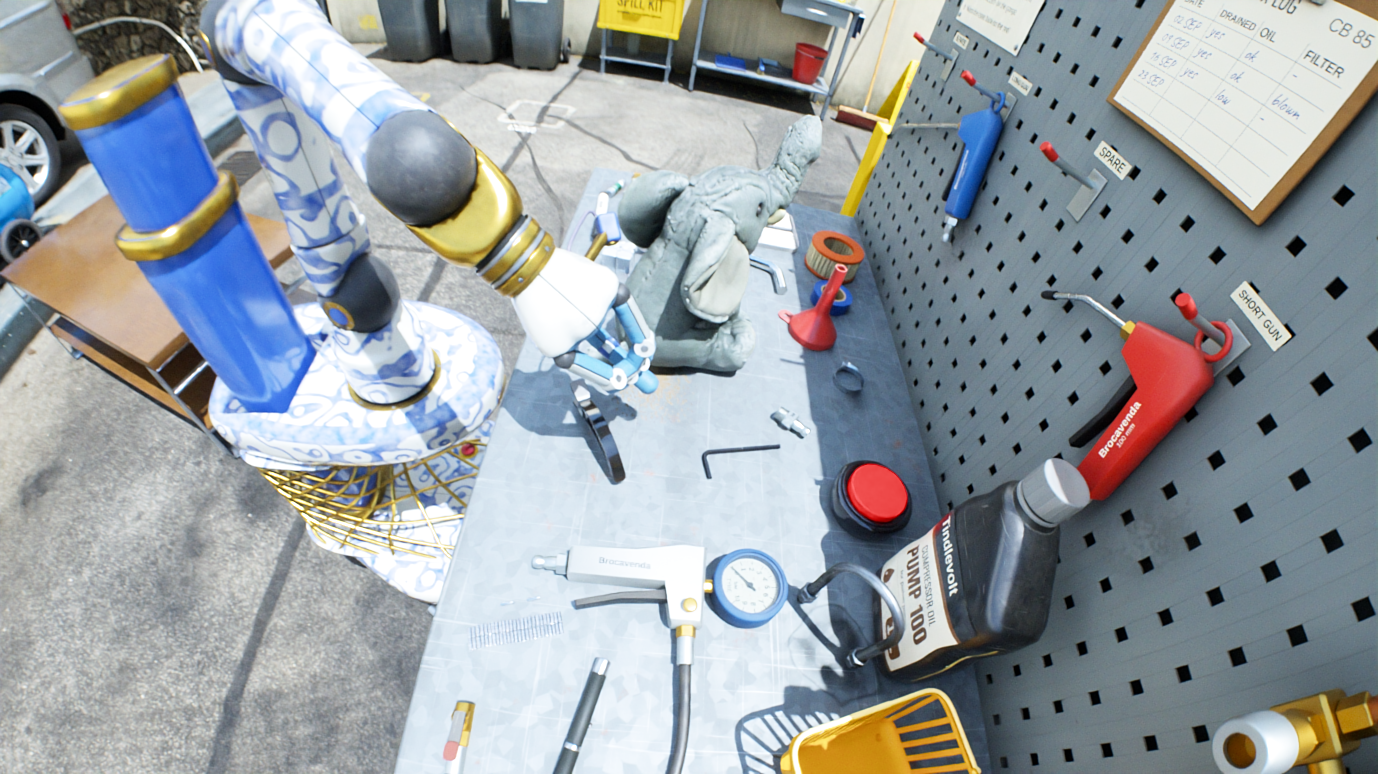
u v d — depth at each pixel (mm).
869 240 821
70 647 877
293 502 864
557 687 377
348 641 1091
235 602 1069
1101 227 341
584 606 405
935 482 559
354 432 685
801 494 521
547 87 3159
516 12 2963
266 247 1178
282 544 1179
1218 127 223
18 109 1412
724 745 375
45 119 1664
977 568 316
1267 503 208
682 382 580
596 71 3501
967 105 536
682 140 2925
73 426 1190
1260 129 195
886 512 477
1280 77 175
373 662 1079
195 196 444
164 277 456
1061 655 345
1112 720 287
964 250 539
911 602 388
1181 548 260
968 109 534
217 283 510
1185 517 260
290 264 1760
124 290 1009
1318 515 178
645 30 3184
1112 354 330
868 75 3739
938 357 580
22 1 1149
